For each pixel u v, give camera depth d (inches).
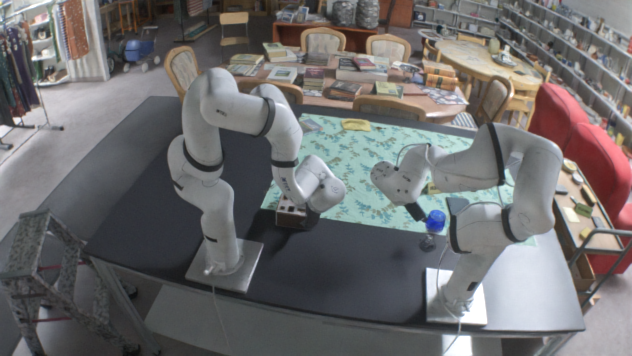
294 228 48.81
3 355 54.62
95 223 93.72
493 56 144.21
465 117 108.78
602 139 67.42
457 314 37.09
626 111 111.80
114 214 49.28
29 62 109.81
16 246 47.34
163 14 323.48
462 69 134.95
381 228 49.19
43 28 162.40
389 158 62.99
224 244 39.00
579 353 60.89
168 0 314.20
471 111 161.82
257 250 44.67
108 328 56.76
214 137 31.20
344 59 105.71
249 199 53.24
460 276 35.46
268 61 114.54
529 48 243.44
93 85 181.67
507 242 27.35
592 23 133.82
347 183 56.91
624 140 125.51
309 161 37.69
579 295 53.81
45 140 132.25
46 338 62.12
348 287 41.24
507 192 56.32
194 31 246.74
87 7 155.72
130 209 50.36
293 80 96.59
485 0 268.65
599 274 79.99
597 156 67.33
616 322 65.28
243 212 50.98
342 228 49.05
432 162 28.90
